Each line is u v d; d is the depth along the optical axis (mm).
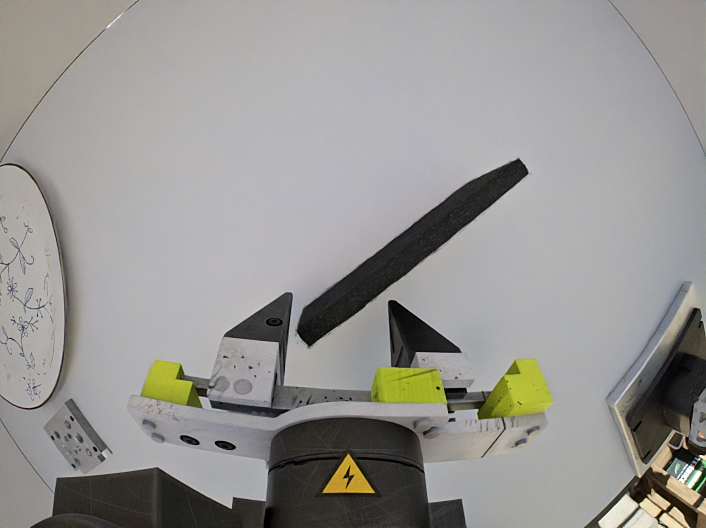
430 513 87
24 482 219
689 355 258
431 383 112
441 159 264
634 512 882
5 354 238
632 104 274
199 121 252
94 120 244
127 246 253
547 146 269
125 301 255
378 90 259
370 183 262
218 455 265
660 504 947
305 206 260
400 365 160
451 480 279
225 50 249
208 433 108
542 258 273
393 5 255
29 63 180
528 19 263
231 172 256
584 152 272
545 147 269
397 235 265
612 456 293
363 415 99
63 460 256
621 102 273
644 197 279
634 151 276
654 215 281
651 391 263
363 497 78
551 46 265
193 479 265
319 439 94
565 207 273
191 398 119
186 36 246
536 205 271
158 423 106
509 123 266
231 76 251
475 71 262
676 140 281
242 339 130
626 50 271
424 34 258
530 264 273
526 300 274
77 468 244
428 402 106
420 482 92
